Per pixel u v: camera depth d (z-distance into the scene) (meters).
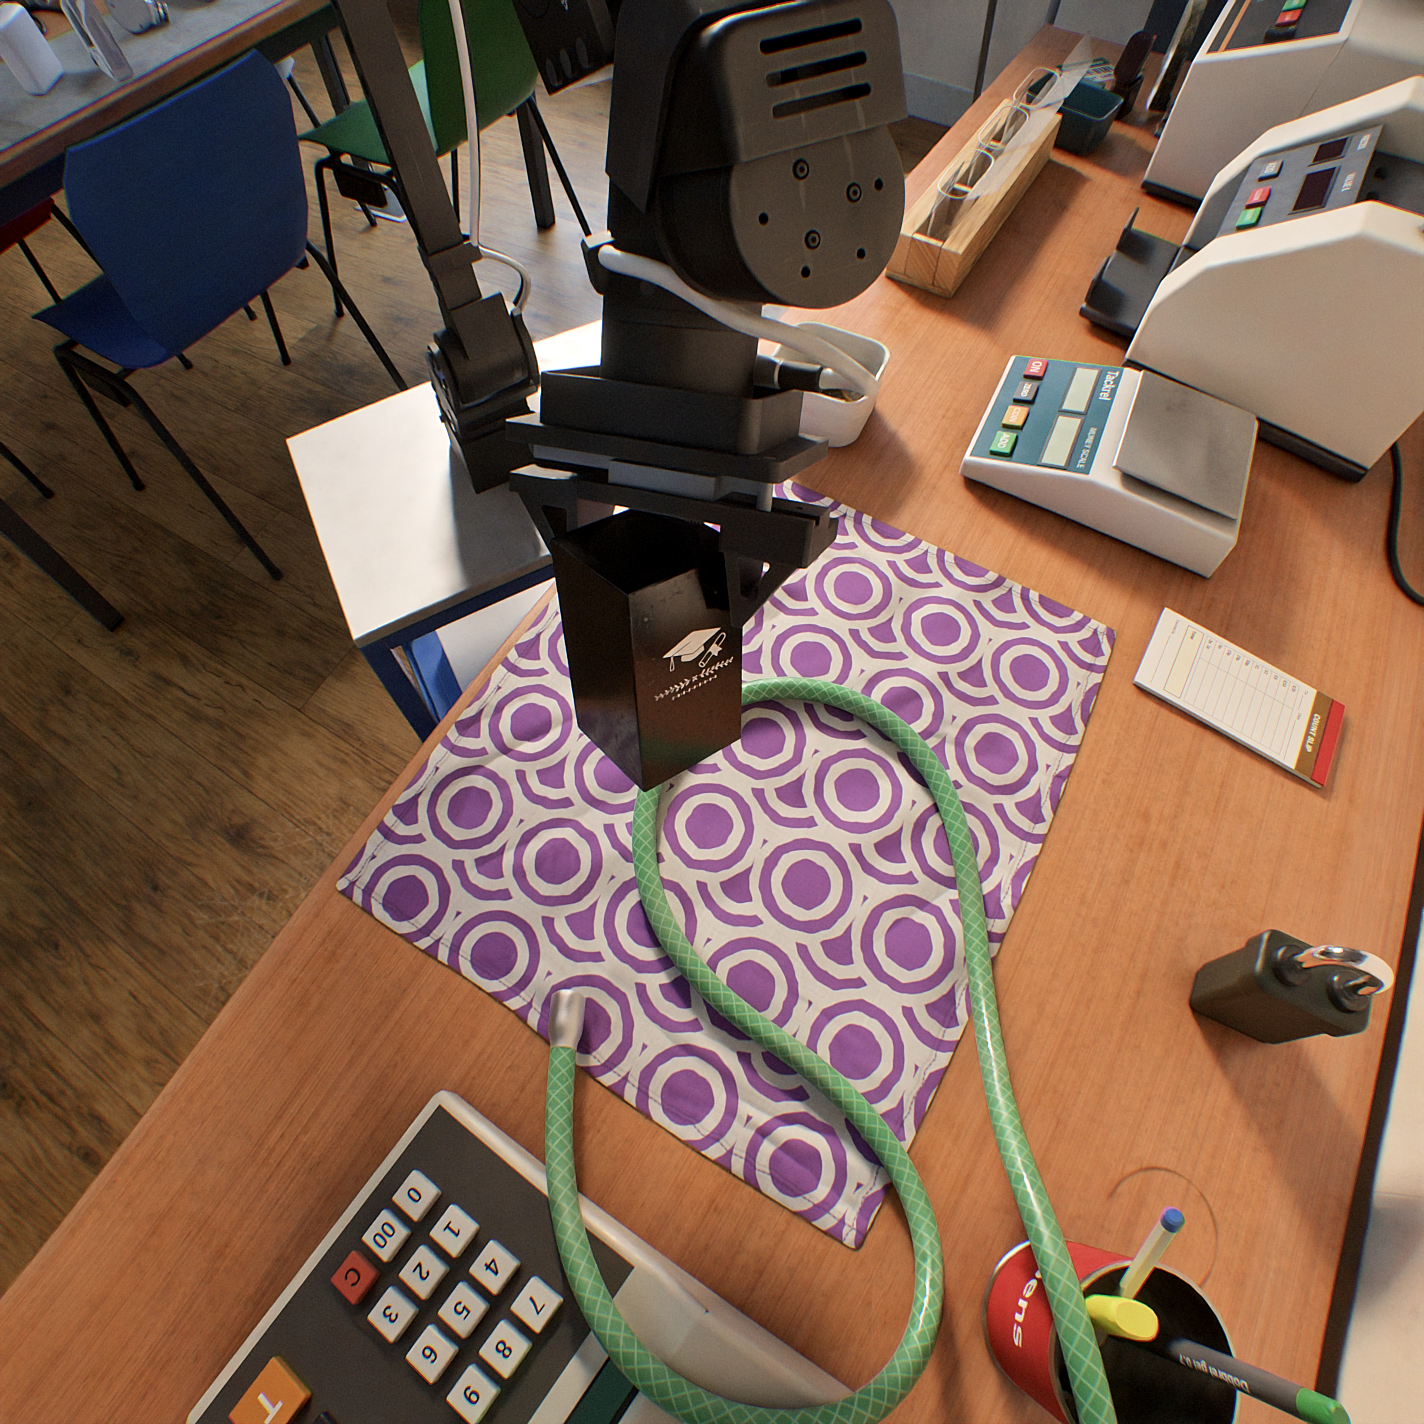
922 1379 0.371
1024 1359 0.326
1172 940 0.470
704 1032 0.452
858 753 0.528
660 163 0.215
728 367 0.275
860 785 0.518
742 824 0.507
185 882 1.289
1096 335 0.722
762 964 0.469
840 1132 0.426
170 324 1.159
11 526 1.250
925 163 0.861
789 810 0.511
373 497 0.843
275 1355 0.353
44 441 1.776
